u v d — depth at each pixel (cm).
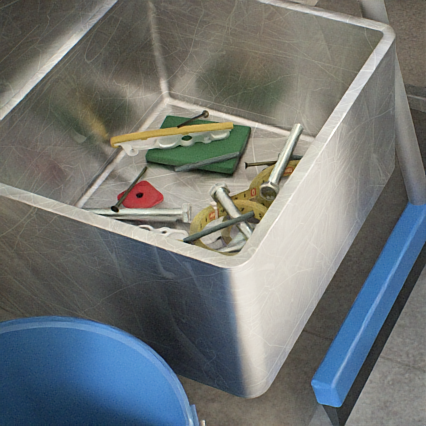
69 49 105.2
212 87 121.3
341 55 110.1
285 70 114.8
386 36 105.0
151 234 87.5
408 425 111.8
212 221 111.8
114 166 118.0
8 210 92.5
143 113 121.9
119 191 115.2
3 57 97.3
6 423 97.3
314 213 96.6
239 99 120.8
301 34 110.5
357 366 110.6
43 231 92.4
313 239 98.3
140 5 115.1
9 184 101.9
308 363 117.6
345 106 97.9
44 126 104.7
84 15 107.4
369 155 107.4
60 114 106.7
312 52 111.5
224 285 86.5
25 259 96.8
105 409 97.6
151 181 116.2
